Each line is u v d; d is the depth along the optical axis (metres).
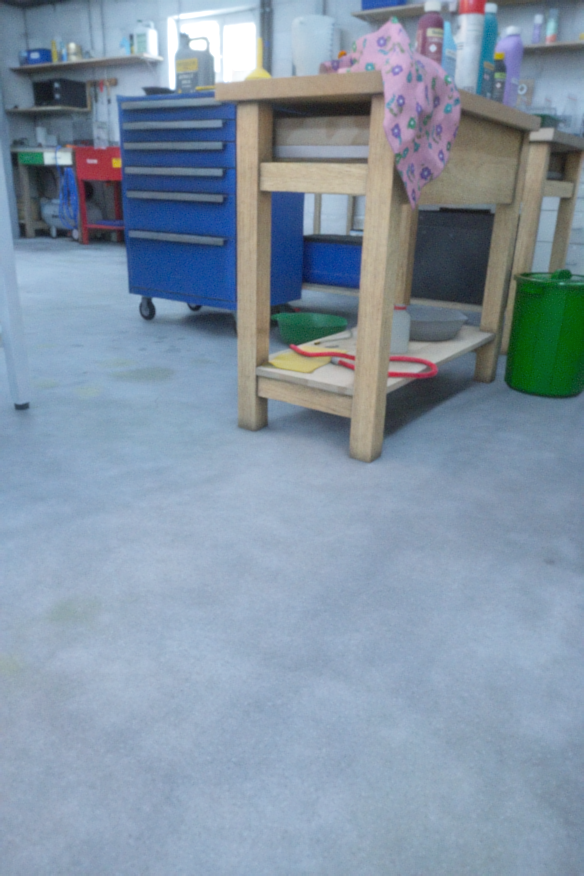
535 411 2.002
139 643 0.943
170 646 0.939
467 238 2.689
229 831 0.674
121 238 6.951
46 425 1.762
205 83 2.883
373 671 0.903
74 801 0.701
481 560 1.183
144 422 1.807
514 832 0.683
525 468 1.585
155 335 2.831
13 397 1.862
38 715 0.812
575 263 4.123
